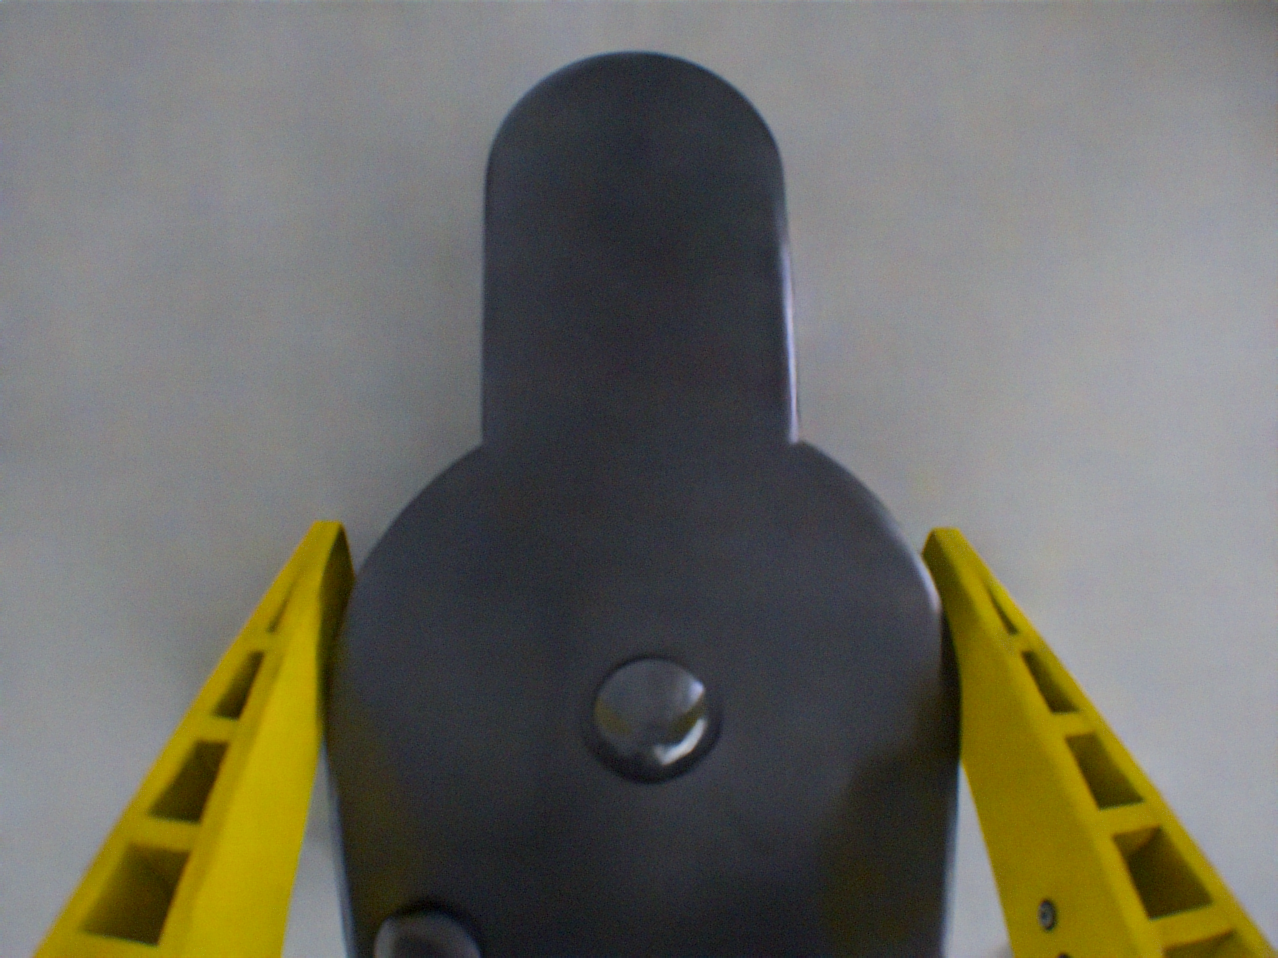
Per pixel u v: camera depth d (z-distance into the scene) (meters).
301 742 0.091
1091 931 0.067
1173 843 0.069
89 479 0.122
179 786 0.074
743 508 0.100
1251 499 0.135
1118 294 0.133
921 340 0.130
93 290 0.122
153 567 0.122
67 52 0.121
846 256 0.130
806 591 0.100
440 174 0.126
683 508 0.100
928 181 0.131
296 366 0.124
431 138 0.125
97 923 0.059
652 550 0.099
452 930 0.091
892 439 0.130
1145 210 0.133
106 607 0.122
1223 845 0.134
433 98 0.126
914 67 0.131
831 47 0.130
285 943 0.123
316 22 0.124
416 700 0.096
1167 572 0.133
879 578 0.101
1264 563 0.135
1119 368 0.133
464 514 0.098
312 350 0.124
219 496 0.123
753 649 0.099
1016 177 0.132
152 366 0.123
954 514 0.131
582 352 0.101
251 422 0.124
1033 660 0.093
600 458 0.100
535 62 0.127
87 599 0.122
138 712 0.122
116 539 0.122
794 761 0.098
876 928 0.097
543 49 0.127
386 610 0.097
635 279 0.102
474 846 0.095
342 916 0.094
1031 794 0.082
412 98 0.125
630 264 0.102
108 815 0.121
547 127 0.102
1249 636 0.135
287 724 0.086
